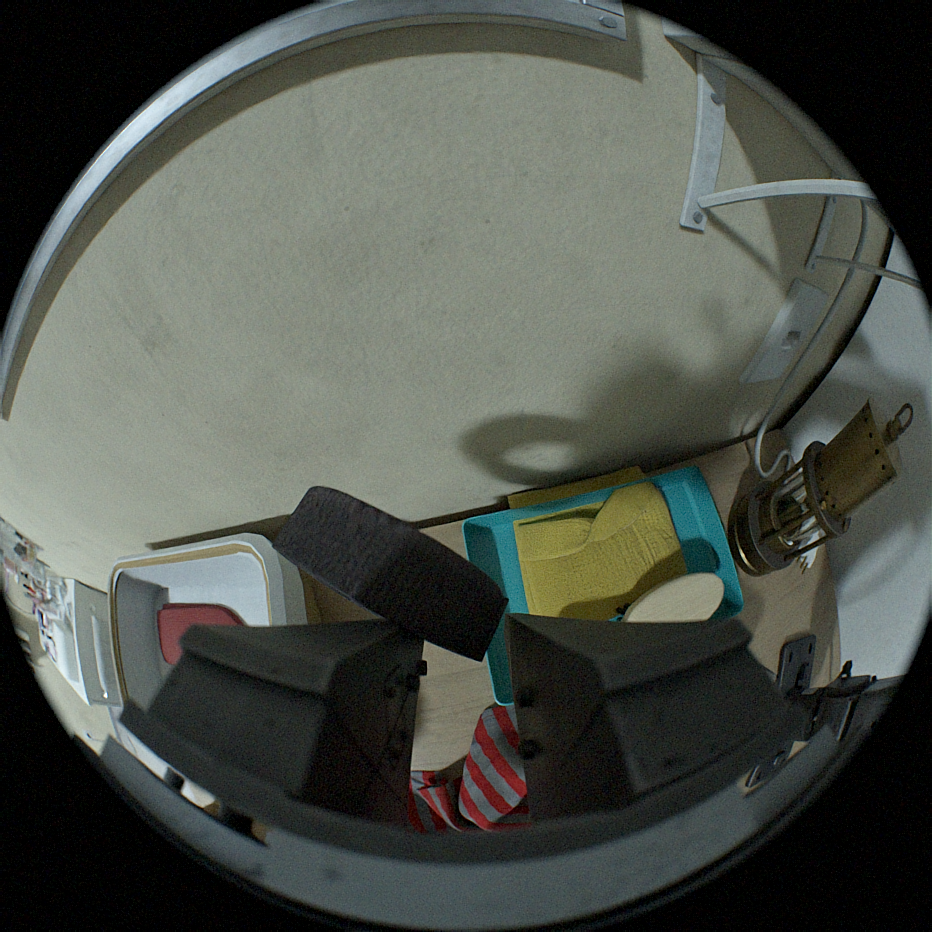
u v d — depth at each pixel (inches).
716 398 9.15
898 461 2.19
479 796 5.64
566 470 11.34
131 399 3.91
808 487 5.72
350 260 3.72
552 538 10.26
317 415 6.28
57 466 3.53
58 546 7.09
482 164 2.83
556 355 6.30
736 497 10.76
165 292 2.76
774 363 7.29
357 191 2.84
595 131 2.33
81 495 5.15
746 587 8.92
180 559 7.79
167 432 5.11
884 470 2.64
